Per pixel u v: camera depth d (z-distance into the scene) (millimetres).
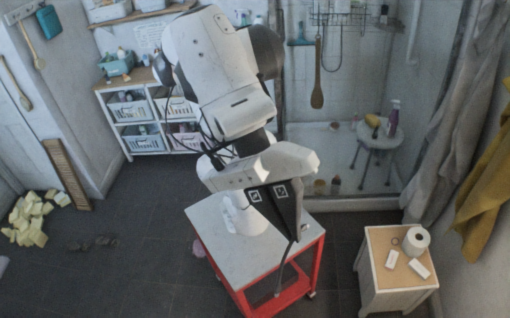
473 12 937
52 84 1639
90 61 2035
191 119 2167
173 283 1665
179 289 1633
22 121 1673
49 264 1788
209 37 328
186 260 1781
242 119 303
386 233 1286
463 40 1047
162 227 1988
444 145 1080
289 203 387
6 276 1705
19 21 1261
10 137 1909
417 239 1185
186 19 327
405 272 1128
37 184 2332
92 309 1539
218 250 996
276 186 386
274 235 1022
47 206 2186
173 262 1775
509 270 788
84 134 2003
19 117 1649
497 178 736
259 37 422
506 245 821
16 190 2317
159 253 1831
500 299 812
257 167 323
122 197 2235
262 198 408
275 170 372
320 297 1524
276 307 1310
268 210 414
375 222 1845
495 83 879
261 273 917
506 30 771
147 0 1685
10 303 1543
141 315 1514
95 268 1761
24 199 2221
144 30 2016
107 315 1512
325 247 1759
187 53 336
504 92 832
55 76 1662
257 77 384
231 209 1004
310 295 1456
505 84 638
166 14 1928
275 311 1311
